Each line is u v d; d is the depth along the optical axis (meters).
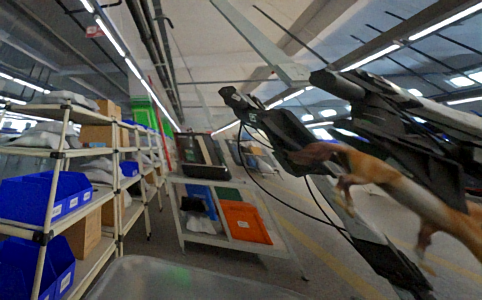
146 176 3.167
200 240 1.684
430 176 0.264
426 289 0.380
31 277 0.807
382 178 0.266
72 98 1.524
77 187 1.145
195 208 1.917
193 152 2.289
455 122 0.355
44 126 1.341
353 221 0.444
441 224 0.239
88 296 0.359
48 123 1.346
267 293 0.385
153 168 3.027
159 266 0.453
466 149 0.280
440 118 0.363
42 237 0.762
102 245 1.194
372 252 0.413
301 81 0.691
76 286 0.850
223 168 2.053
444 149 0.287
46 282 0.784
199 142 2.329
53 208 0.885
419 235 0.244
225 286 0.395
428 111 0.366
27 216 0.854
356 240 0.431
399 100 0.378
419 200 0.248
